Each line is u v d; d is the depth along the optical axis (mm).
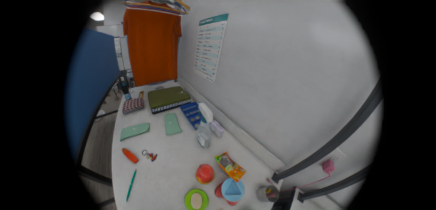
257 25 264
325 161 187
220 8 339
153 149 333
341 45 100
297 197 234
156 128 436
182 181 266
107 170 457
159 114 530
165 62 660
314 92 205
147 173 238
